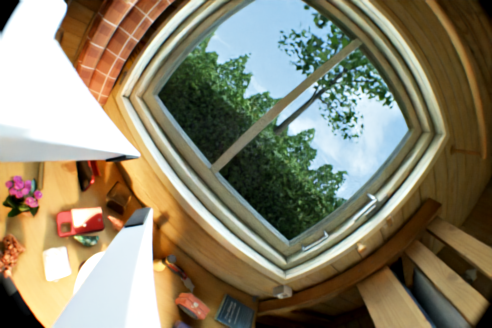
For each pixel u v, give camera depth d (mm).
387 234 272
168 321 156
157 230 389
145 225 59
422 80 139
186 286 290
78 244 120
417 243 163
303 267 304
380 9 107
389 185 259
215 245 372
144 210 78
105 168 330
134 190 396
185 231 382
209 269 418
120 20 121
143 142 288
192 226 369
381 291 156
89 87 179
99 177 289
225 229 307
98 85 198
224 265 393
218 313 265
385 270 199
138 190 389
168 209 373
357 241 251
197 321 206
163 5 156
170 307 198
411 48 115
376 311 118
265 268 311
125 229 51
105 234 209
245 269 381
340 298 379
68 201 147
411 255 157
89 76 159
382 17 118
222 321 241
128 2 95
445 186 179
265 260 342
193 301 223
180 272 316
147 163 356
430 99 143
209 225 301
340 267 326
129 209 342
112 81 228
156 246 337
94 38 102
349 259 314
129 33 163
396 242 228
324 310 426
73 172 195
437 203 158
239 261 374
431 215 161
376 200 251
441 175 182
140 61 250
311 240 355
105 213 248
